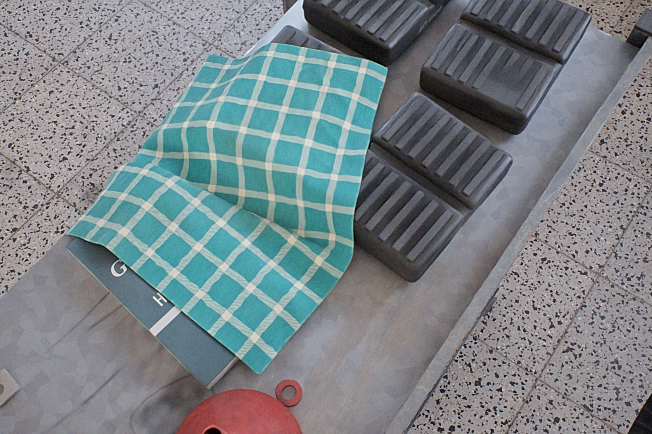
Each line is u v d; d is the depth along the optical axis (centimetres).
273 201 62.2
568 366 143.7
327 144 61.9
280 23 73.5
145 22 189.8
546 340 146.3
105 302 59.0
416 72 70.2
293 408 54.6
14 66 183.0
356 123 63.6
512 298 150.8
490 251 60.7
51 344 57.3
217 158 63.3
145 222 60.0
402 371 55.8
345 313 58.2
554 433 137.5
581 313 149.0
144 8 192.2
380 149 62.1
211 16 190.5
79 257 59.3
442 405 140.2
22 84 180.2
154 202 60.6
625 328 147.3
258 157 60.9
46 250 157.8
